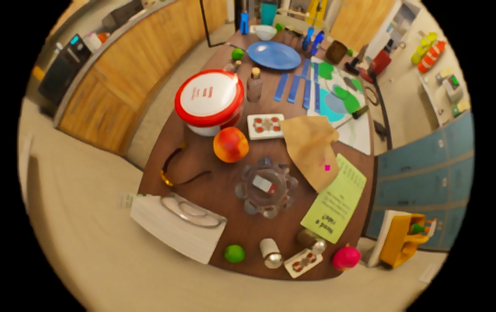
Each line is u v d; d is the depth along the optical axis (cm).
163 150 30.2
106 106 62.8
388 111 113.9
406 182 51.7
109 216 19.1
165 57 104.1
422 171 35.8
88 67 29.9
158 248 21.2
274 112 33.7
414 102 60.6
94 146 60.1
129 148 105.3
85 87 36.1
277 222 26.1
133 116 98.0
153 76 102.4
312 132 30.2
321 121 32.1
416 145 46.4
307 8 240.0
